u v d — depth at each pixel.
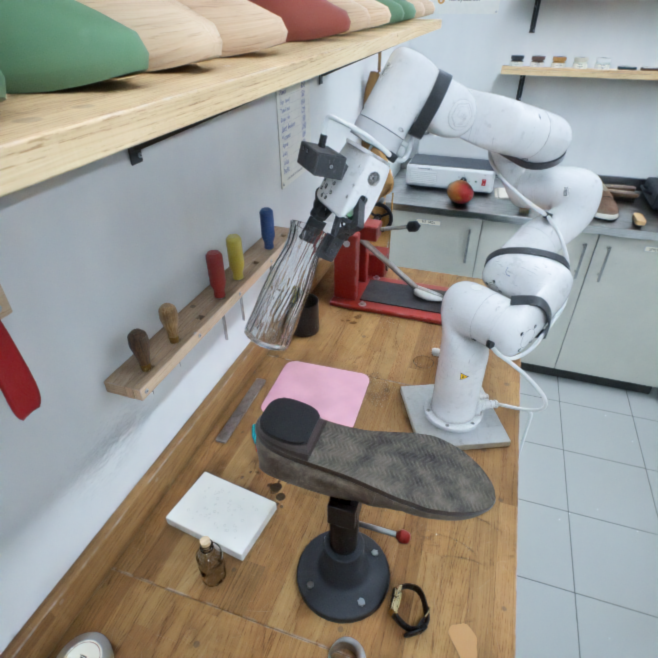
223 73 0.380
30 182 0.215
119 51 0.293
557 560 1.728
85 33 0.286
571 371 2.514
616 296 2.167
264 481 0.927
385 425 1.048
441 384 0.981
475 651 0.685
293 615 0.727
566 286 0.839
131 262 0.732
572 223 0.900
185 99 0.308
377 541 0.825
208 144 0.869
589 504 1.918
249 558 0.800
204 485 0.896
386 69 0.663
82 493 0.721
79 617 0.725
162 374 0.744
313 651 0.687
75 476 0.700
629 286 2.125
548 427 2.259
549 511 1.892
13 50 0.285
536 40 2.174
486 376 1.182
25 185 0.213
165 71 0.391
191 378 0.960
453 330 0.903
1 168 0.201
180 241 0.841
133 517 0.817
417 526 0.848
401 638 0.701
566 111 2.286
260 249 1.083
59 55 0.287
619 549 1.762
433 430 1.012
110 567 0.781
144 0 0.363
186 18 0.362
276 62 0.442
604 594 1.630
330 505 0.654
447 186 2.339
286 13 0.616
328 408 1.087
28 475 0.619
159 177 0.758
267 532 0.839
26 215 0.550
